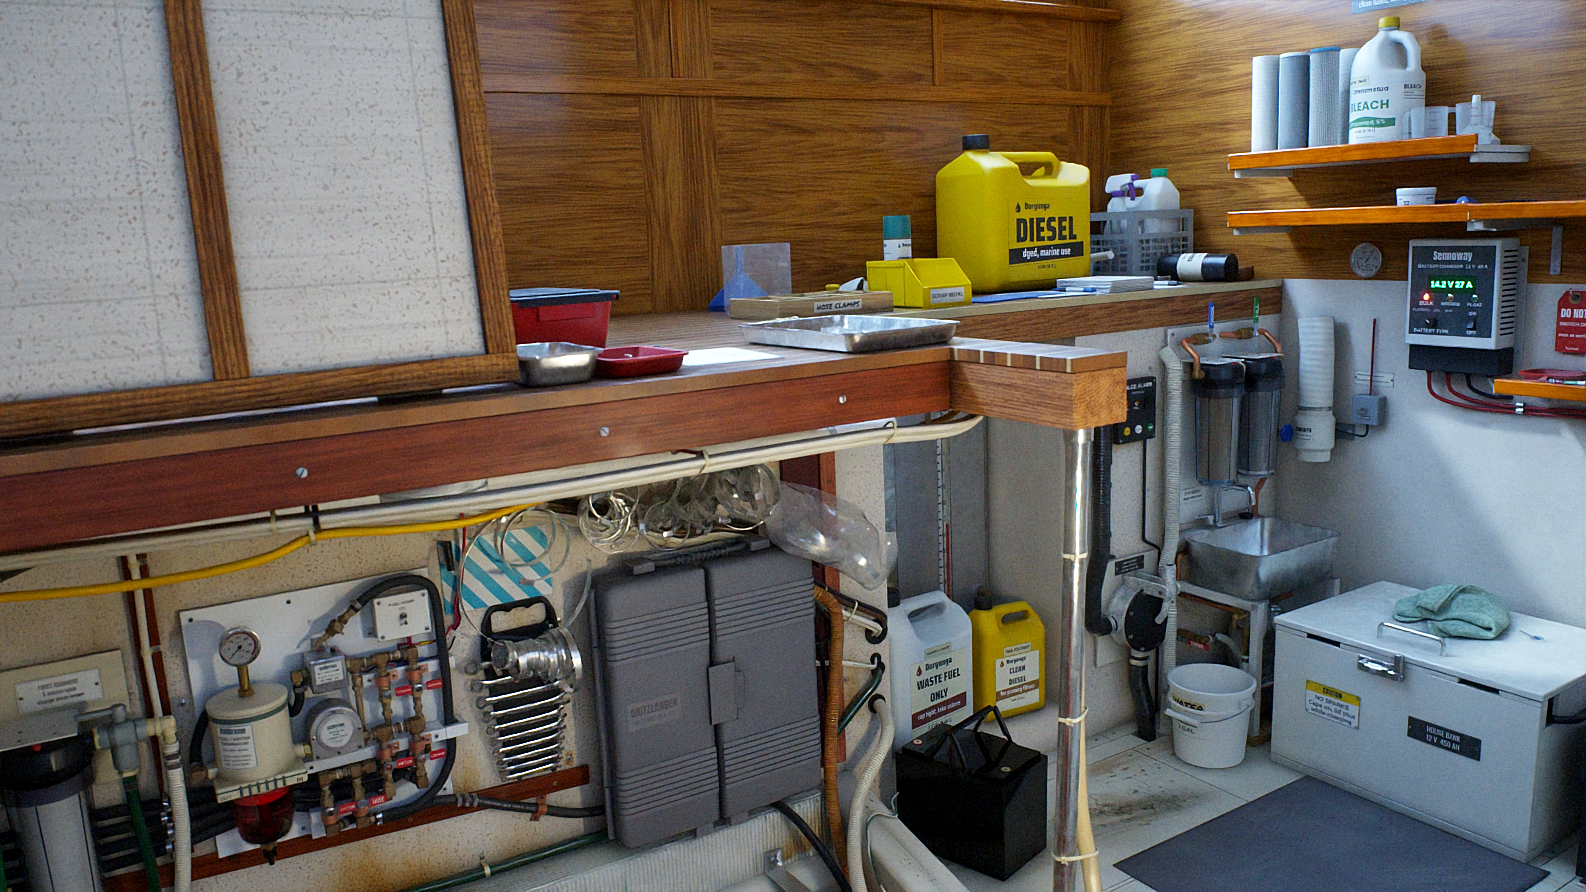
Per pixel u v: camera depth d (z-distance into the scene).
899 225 2.671
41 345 1.155
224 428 1.201
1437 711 2.288
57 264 1.163
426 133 1.355
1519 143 2.441
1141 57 3.282
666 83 2.662
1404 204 2.478
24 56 1.147
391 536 1.887
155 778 1.745
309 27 1.288
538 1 2.490
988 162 2.819
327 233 1.299
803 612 2.164
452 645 1.965
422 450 1.295
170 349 1.216
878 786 2.504
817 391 1.561
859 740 2.459
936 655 2.593
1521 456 2.529
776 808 2.225
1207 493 2.930
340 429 1.246
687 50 2.686
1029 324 2.547
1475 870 2.155
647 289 2.715
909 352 1.633
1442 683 2.272
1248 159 2.767
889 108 3.001
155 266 1.209
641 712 2.015
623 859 2.079
